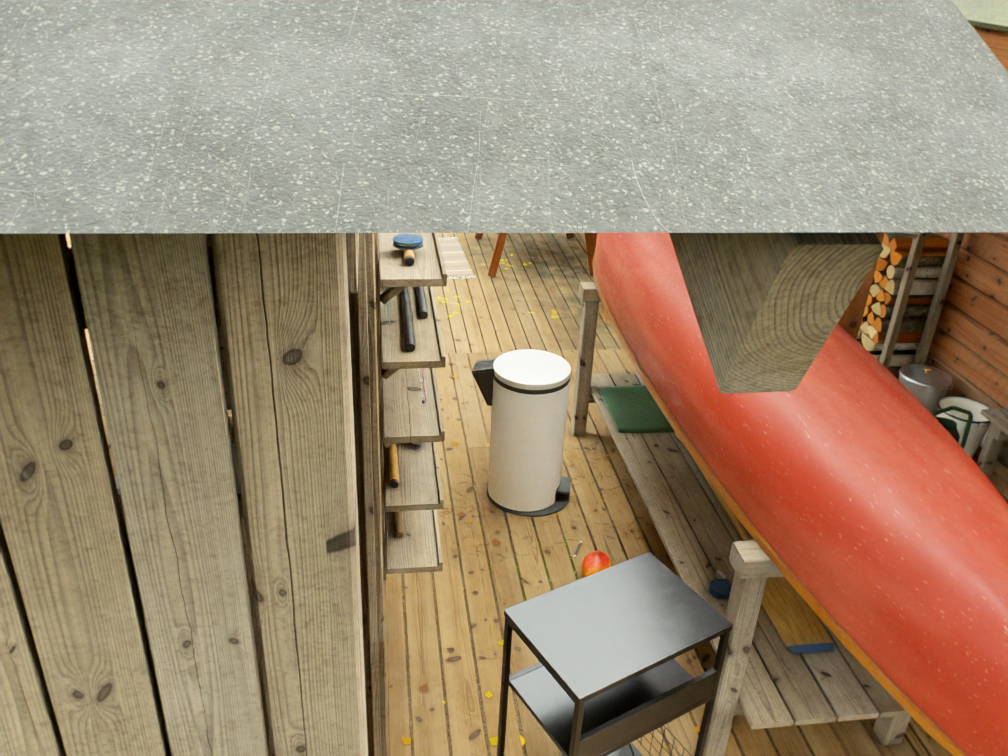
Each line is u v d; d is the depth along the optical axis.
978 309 4.768
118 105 0.381
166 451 0.877
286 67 0.410
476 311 6.072
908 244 4.910
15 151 0.356
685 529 3.471
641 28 0.464
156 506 0.905
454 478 4.224
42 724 1.024
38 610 0.946
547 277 6.730
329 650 1.047
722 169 0.398
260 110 0.389
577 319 6.028
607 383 4.563
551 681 2.387
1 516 0.885
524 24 0.455
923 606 1.953
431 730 2.900
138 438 0.865
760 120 0.424
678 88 0.434
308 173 0.367
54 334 0.803
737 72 0.448
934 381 4.809
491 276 6.692
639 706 2.208
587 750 2.140
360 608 1.112
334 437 0.909
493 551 3.745
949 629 1.901
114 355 0.821
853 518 2.157
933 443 2.347
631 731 2.216
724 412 2.673
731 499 2.629
